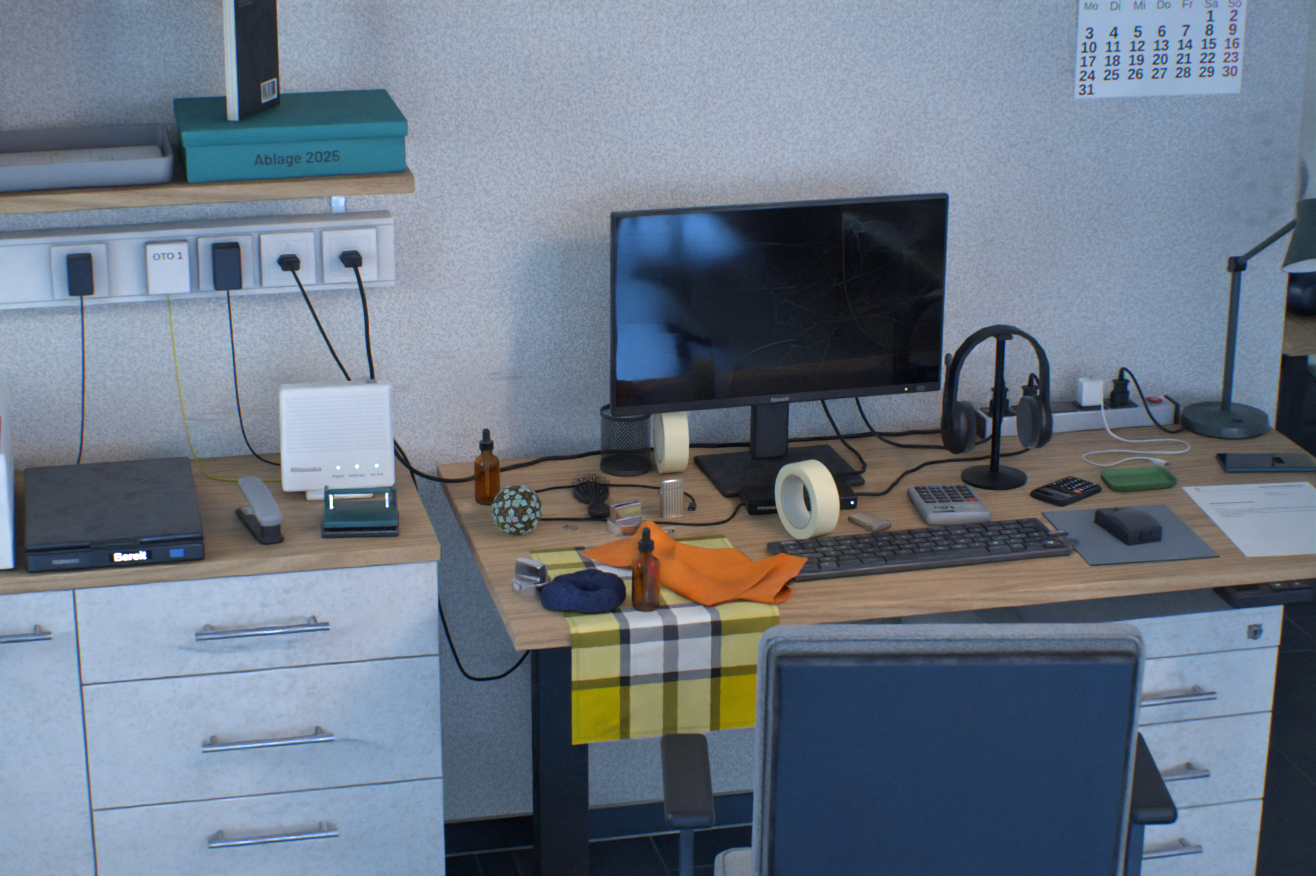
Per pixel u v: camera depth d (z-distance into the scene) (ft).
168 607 11.680
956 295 13.728
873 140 13.334
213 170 11.683
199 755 11.950
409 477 12.752
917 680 8.986
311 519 12.177
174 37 12.316
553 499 12.699
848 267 12.822
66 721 11.739
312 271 12.637
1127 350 14.077
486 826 14.049
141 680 11.774
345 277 12.686
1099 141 13.637
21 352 12.631
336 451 12.412
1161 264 13.958
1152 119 13.669
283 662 11.900
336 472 12.446
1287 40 13.707
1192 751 12.585
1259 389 14.354
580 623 11.177
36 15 12.125
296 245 12.575
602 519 12.406
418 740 12.191
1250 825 12.815
